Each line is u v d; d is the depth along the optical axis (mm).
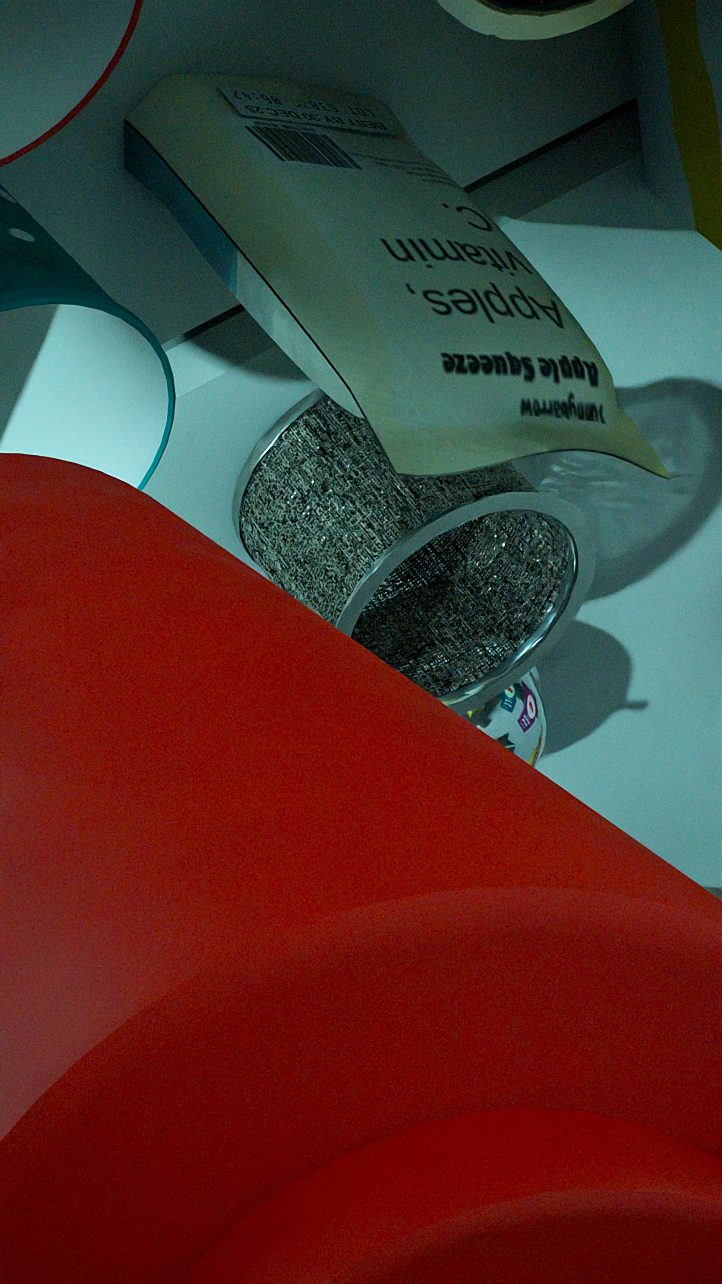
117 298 634
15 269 507
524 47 644
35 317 567
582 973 118
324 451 677
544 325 572
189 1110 114
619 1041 118
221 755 142
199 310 649
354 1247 107
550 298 582
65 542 209
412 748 144
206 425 677
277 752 141
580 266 707
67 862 135
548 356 566
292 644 172
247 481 693
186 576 196
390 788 133
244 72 607
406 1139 114
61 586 192
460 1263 107
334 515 669
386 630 721
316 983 115
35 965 125
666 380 757
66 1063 114
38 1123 113
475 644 716
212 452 685
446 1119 115
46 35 479
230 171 577
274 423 689
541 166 684
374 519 661
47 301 499
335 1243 108
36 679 168
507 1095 117
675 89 648
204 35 594
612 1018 118
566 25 560
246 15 596
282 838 126
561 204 687
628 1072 119
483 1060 117
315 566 729
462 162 660
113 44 470
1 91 479
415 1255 106
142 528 220
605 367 577
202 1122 114
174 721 151
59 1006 119
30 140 473
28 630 181
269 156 577
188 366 666
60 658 171
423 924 116
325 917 116
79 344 555
